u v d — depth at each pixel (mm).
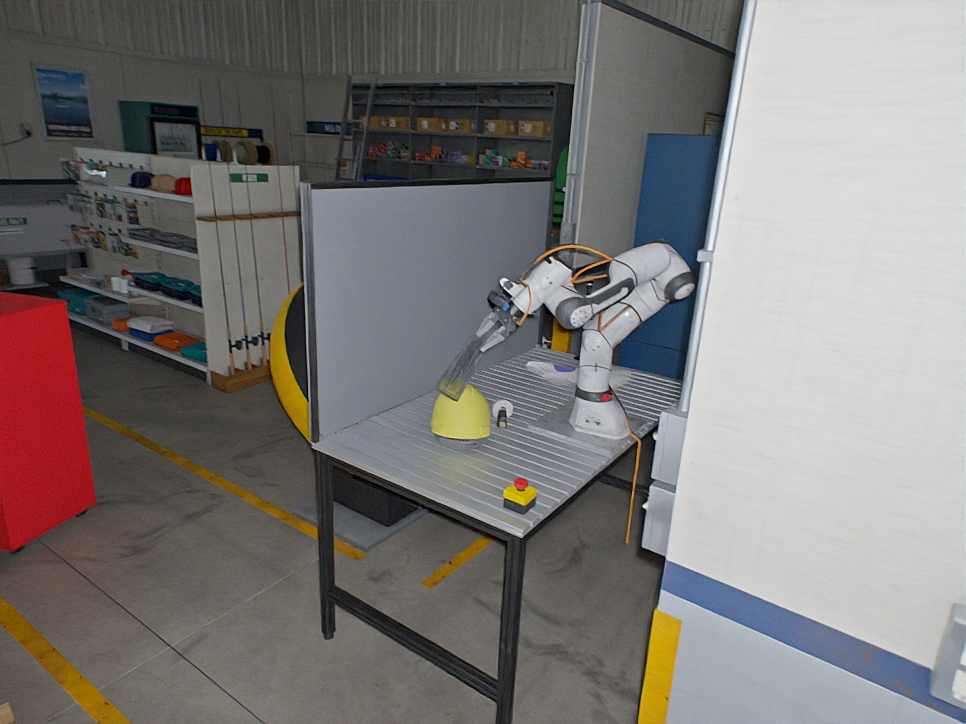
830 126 814
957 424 808
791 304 885
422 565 2825
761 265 896
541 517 1806
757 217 885
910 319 811
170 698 2126
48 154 7113
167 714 2069
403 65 8353
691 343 1021
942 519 841
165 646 2332
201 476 3459
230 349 4557
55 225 6784
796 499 940
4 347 2575
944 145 756
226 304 4601
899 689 920
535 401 2598
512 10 7311
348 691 2177
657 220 3998
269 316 4917
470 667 2008
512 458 2113
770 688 1031
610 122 3598
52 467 2847
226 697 2136
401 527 3064
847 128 805
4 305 2679
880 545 890
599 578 2801
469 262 2660
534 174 7584
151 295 5019
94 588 2605
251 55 8736
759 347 922
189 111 7582
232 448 3777
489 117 7581
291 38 9156
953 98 742
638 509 3351
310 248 1951
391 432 2256
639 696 2217
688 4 6229
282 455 3722
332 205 2010
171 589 2614
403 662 2304
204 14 8106
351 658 2311
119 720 2044
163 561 2778
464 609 2575
